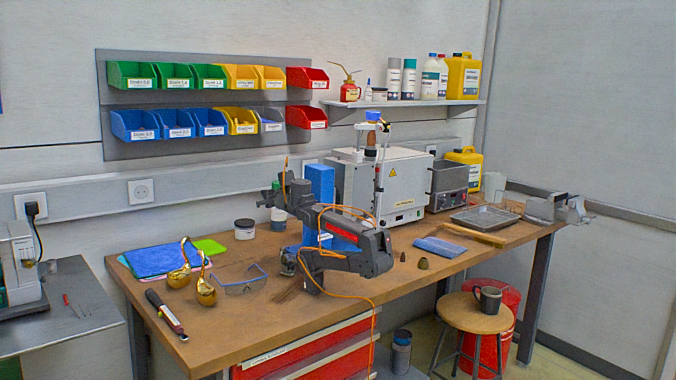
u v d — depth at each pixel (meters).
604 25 2.269
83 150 1.488
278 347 1.221
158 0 1.530
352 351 1.469
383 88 2.114
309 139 2.053
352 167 1.624
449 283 2.901
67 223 1.507
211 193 1.766
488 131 2.855
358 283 1.490
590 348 2.534
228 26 1.710
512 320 2.039
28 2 1.301
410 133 2.517
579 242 2.509
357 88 2.018
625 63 2.220
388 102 2.067
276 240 1.809
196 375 1.056
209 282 1.444
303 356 1.328
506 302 2.313
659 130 2.147
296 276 1.516
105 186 1.508
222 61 1.721
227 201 1.880
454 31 2.560
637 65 2.181
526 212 2.236
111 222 1.599
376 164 1.752
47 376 1.573
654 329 2.270
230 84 1.585
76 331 1.067
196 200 1.790
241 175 1.833
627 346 2.380
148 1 1.511
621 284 2.367
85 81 1.446
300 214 1.360
